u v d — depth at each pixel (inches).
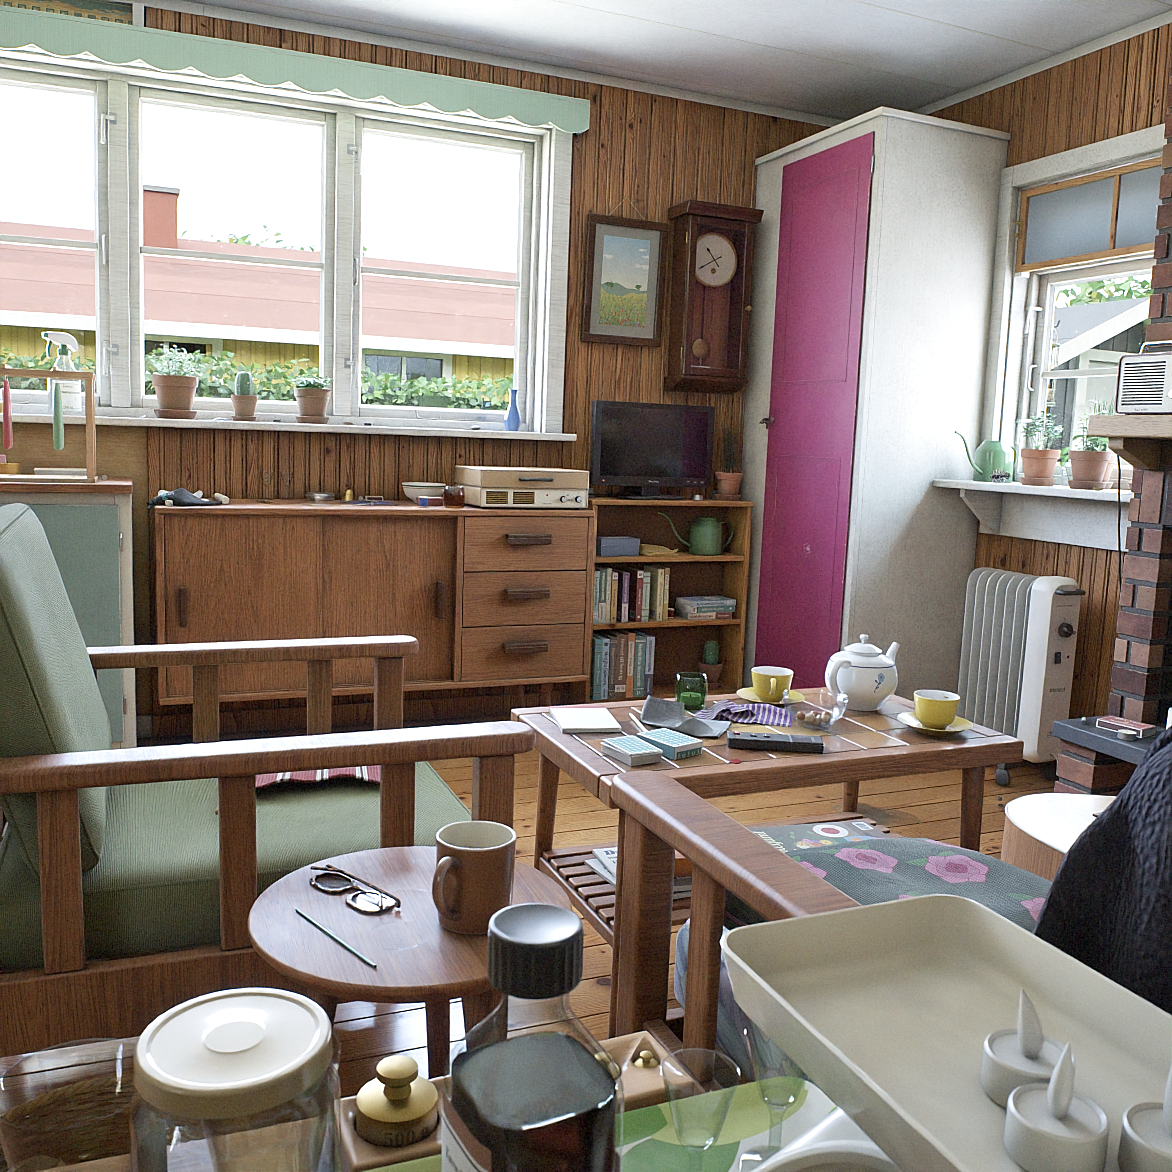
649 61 132.35
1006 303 131.83
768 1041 40.36
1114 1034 18.72
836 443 132.37
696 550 147.71
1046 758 118.77
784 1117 25.25
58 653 55.59
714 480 152.73
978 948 21.97
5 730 47.26
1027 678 118.40
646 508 148.12
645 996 45.62
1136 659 99.95
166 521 110.18
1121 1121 16.82
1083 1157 15.20
